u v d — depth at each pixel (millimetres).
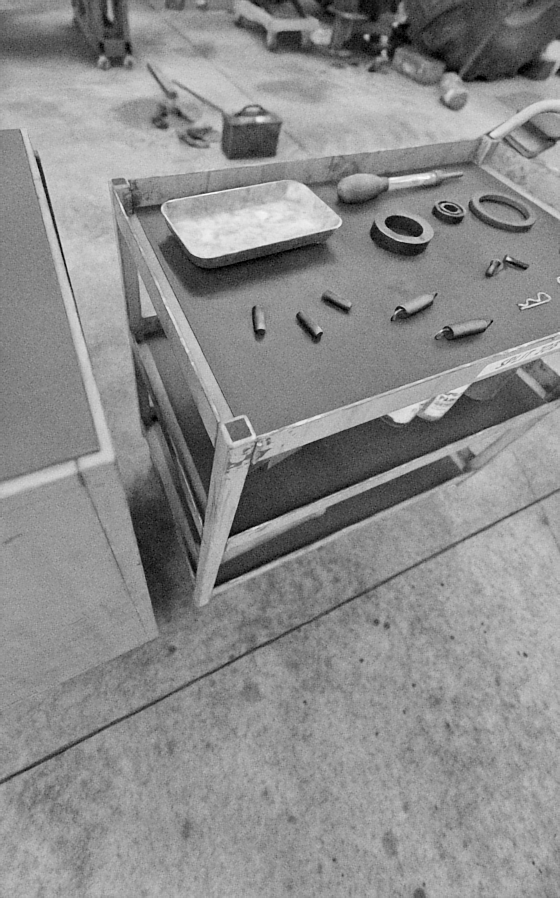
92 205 2122
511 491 1320
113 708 906
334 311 554
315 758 885
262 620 1036
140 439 1318
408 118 3283
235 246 601
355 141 2914
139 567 443
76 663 726
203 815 818
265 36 4414
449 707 960
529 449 1426
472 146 873
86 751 860
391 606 1082
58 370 287
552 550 1212
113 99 2999
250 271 591
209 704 925
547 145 2492
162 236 626
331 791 855
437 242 683
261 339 510
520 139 2639
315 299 566
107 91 3082
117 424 1345
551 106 829
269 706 932
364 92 3576
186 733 891
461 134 3172
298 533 985
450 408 840
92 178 2288
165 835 797
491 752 916
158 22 4385
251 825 815
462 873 800
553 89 4134
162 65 3550
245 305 546
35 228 385
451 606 1094
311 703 942
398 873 793
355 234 676
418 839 824
